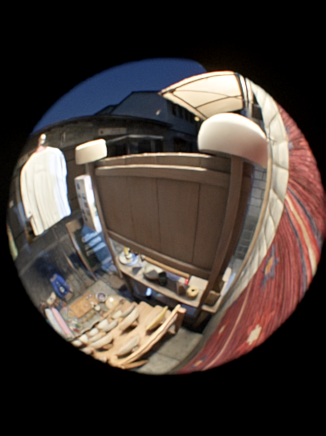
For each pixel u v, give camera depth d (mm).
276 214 366
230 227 357
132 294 1299
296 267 88
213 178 350
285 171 270
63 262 1834
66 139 2702
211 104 914
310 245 63
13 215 1332
